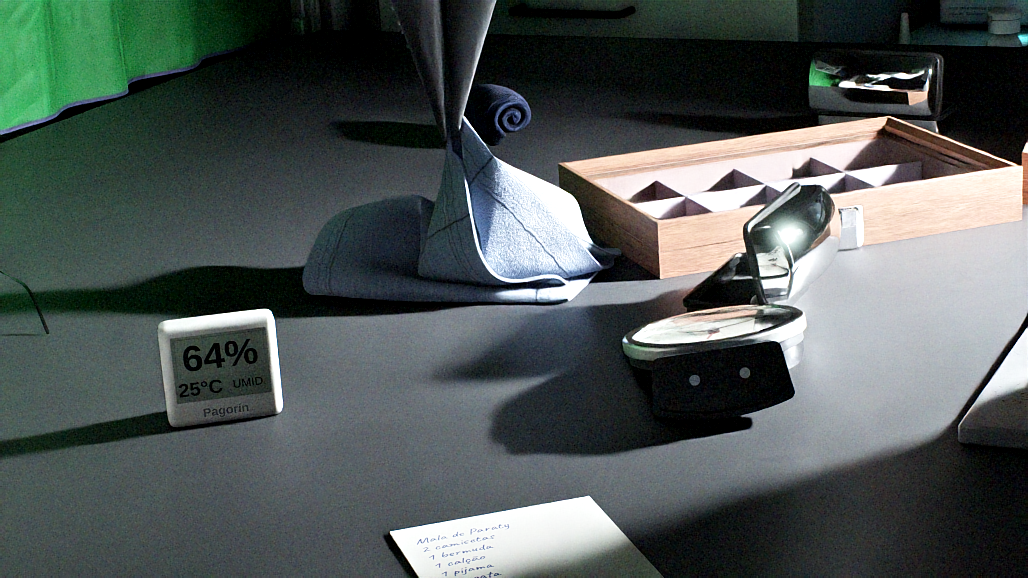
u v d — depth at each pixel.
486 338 1.342
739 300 1.351
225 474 1.147
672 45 2.231
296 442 1.187
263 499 1.110
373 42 2.352
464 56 1.390
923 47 2.141
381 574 1.012
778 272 1.287
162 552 1.053
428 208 1.452
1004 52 2.093
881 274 1.420
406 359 1.312
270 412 1.226
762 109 1.916
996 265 1.424
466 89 1.406
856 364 1.254
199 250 1.579
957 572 0.977
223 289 1.479
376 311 1.409
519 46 2.277
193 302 1.454
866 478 1.089
